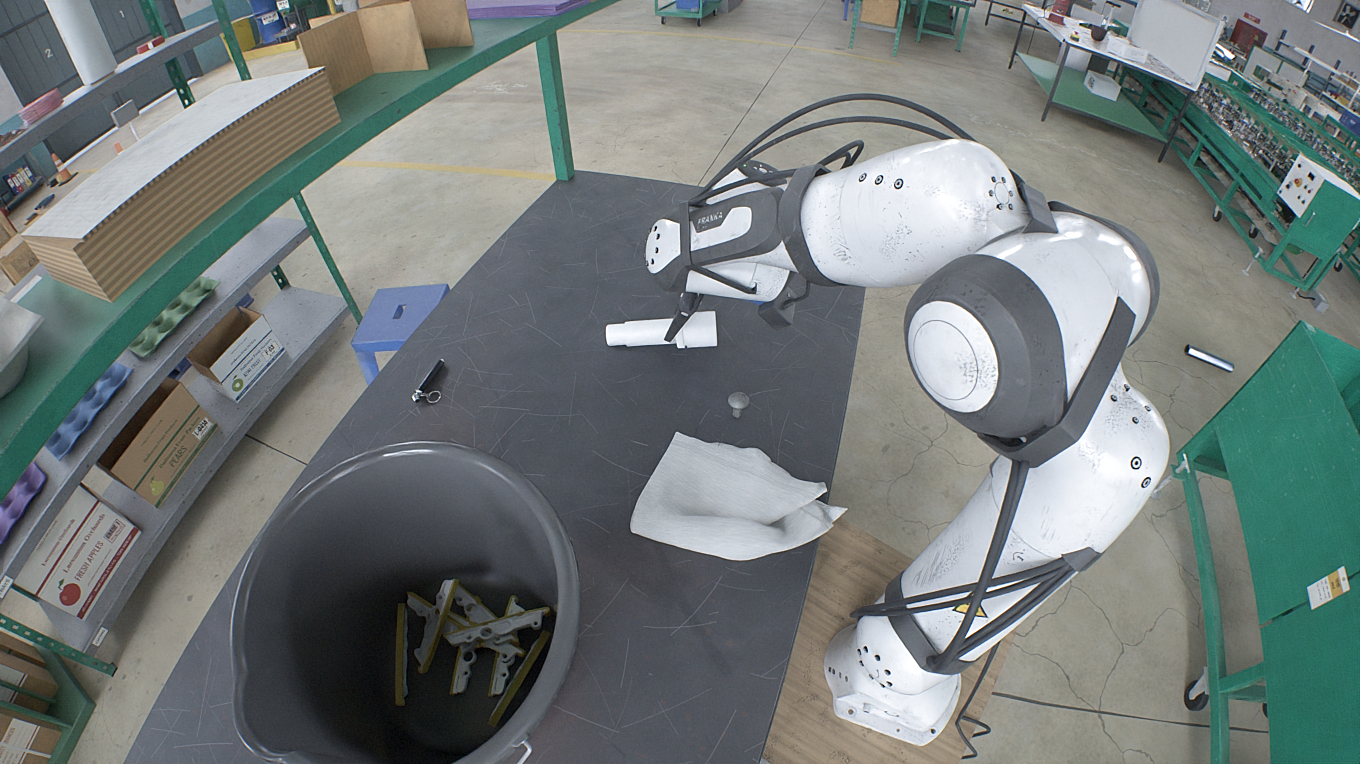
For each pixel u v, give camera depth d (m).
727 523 0.702
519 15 0.705
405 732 0.540
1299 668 0.758
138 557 1.376
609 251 1.130
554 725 0.574
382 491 0.553
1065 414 0.261
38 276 1.051
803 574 0.687
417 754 0.483
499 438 0.834
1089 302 0.255
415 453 0.531
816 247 0.430
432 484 0.563
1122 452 0.263
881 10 4.536
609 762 0.547
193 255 0.337
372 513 0.562
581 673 0.614
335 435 0.843
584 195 1.285
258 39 7.874
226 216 0.359
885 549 0.884
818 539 0.720
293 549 0.491
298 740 0.377
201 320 1.488
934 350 0.286
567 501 0.764
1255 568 1.036
